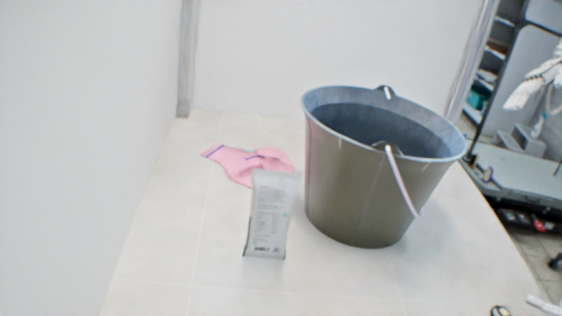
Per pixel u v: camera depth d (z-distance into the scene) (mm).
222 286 675
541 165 2421
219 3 970
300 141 1106
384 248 809
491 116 3307
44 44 310
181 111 1112
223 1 967
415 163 616
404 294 719
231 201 854
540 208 2170
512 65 2952
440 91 1154
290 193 625
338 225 767
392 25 1017
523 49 2839
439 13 983
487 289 761
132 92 643
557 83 589
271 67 1107
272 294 678
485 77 3321
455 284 758
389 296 711
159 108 887
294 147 1074
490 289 762
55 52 336
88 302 537
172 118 1080
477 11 967
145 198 824
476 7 960
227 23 1012
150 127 824
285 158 1012
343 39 1050
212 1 965
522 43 2803
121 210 677
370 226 743
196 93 1154
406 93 1163
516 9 3280
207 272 694
